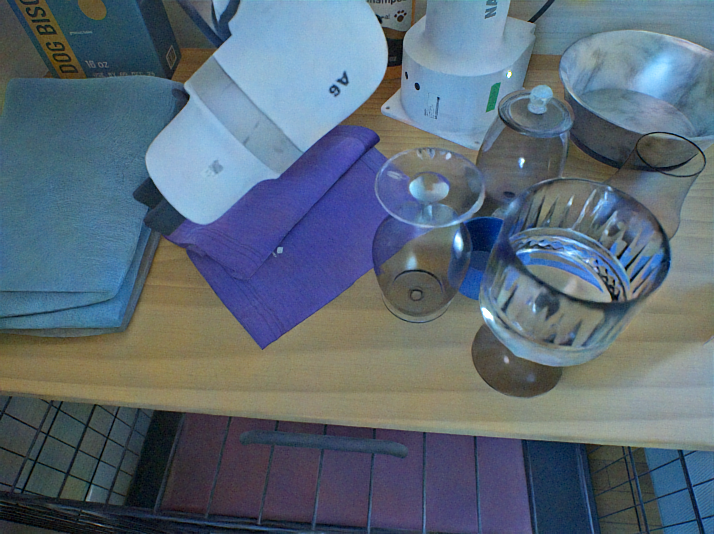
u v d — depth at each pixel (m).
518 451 0.920
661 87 0.530
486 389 0.348
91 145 0.472
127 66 0.571
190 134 0.267
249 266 0.396
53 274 0.376
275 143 0.265
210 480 0.908
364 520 0.859
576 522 0.855
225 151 0.261
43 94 0.506
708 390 0.341
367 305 0.394
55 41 0.546
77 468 0.790
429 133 0.519
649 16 0.591
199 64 0.616
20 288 0.369
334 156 0.472
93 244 0.394
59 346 0.381
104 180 0.439
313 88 0.254
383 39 0.267
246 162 0.265
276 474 0.913
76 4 0.510
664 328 0.372
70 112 0.501
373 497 0.881
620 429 0.328
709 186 0.460
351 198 0.460
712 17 0.583
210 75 0.254
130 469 0.933
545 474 0.906
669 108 0.526
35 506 0.374
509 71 0.466
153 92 0.493
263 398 0.350
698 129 0.499
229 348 0.375
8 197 0.433
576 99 0.447
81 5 0.511
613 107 0.530
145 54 0.558
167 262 0.427
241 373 0.362
